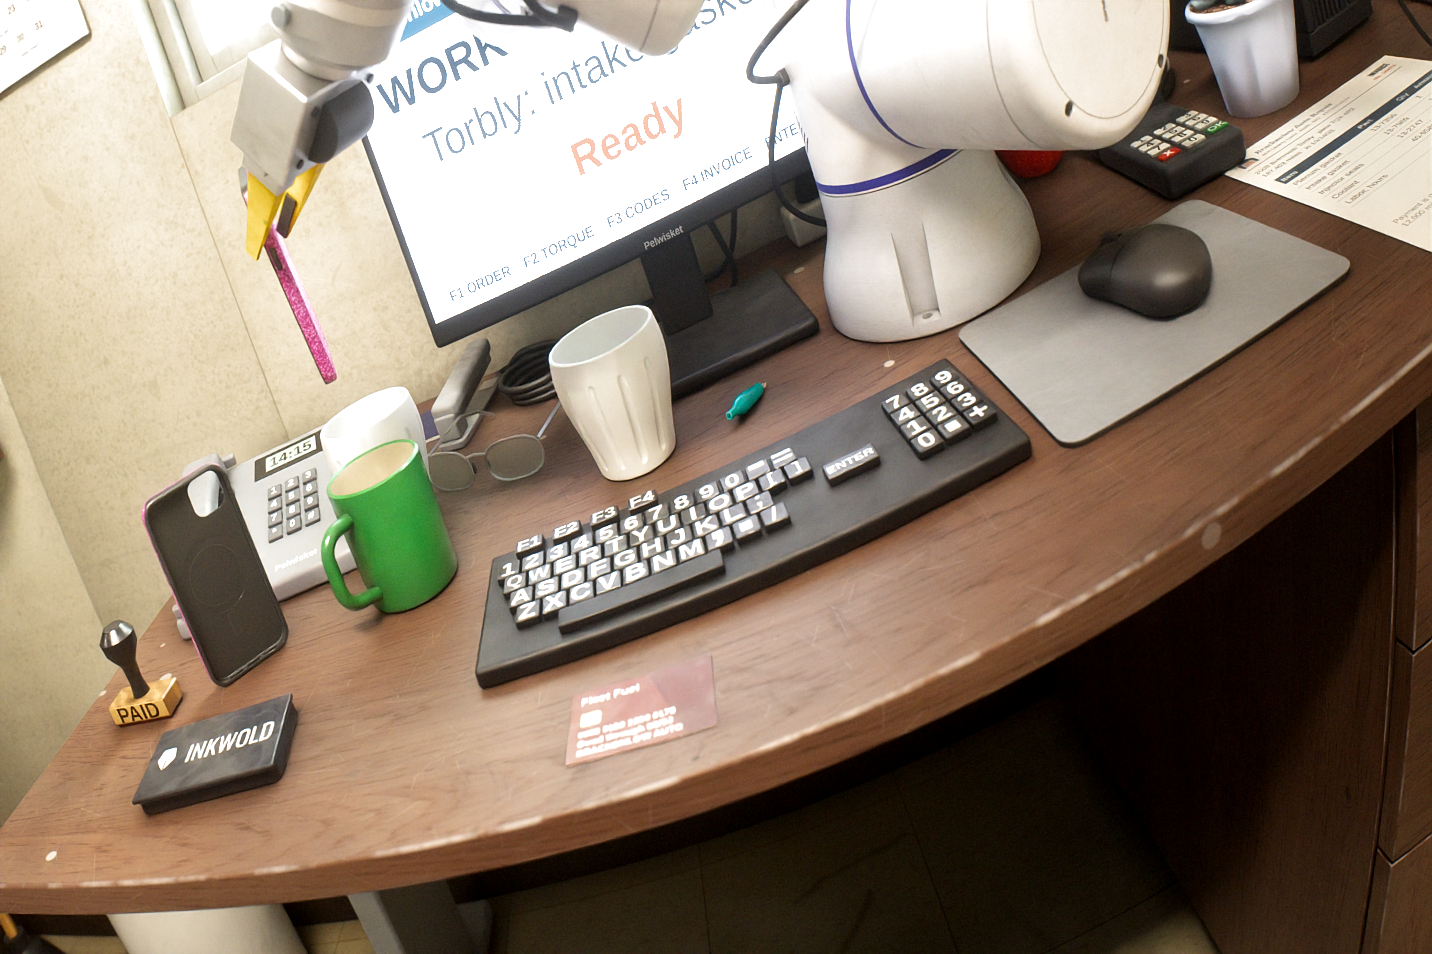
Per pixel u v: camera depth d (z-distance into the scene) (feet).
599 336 2.376
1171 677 1.783
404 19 1.695
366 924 2.848
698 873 3.263
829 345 2.175
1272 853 1.210
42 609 4.342
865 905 2.624
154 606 4.124
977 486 1.335
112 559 4.168
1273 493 0.849
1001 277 1.802
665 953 2.962
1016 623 1.016
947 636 1.089
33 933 4.712
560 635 1.616
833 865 2.889
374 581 2.113
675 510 1.776
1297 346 0.986
